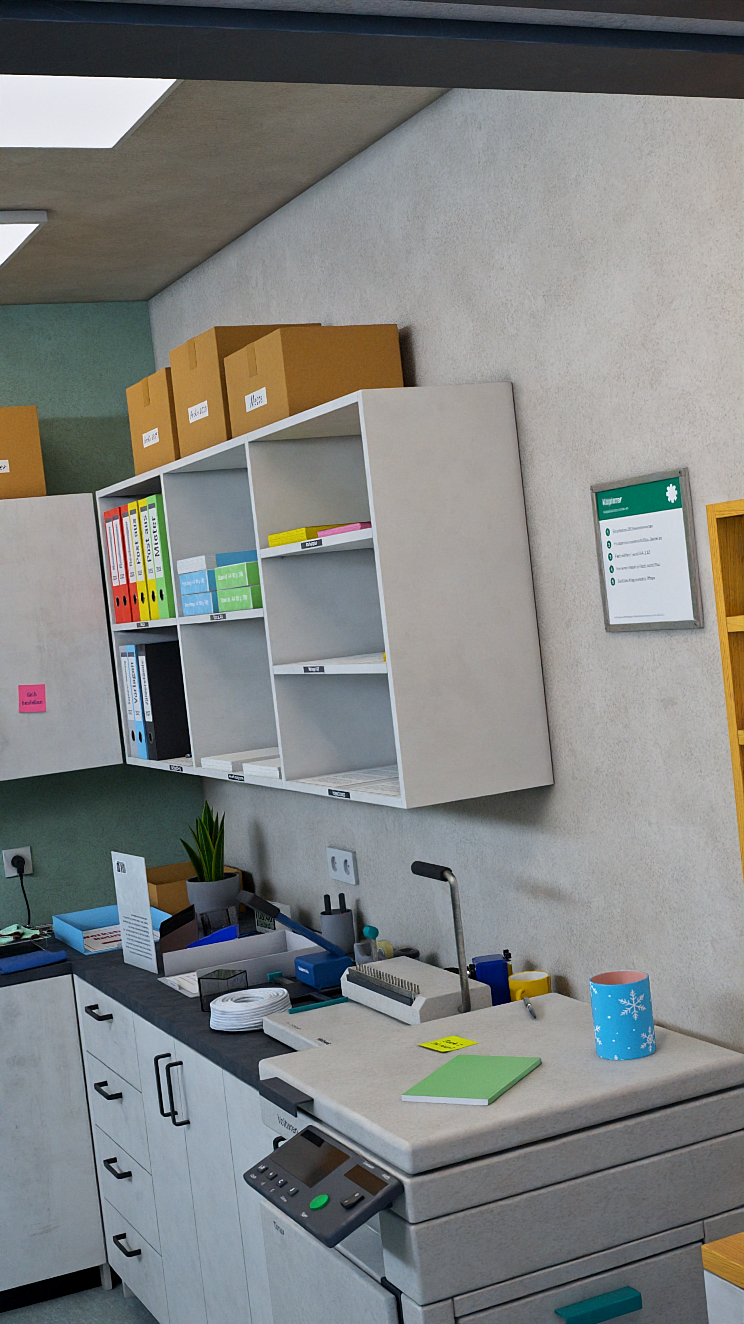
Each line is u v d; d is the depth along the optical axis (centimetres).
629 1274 247.1
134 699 462.0
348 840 417.3
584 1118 244.1
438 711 311.6
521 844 336.8
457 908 312.3
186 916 429.0
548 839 326.7
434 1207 233.7
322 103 327.3
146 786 509.8
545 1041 276.7
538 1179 240.8
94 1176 438.2
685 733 280.8
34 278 460.4
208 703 420.3
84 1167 437.1
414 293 351.5
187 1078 352.3
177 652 453.0
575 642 309.3
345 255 380.0
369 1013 331.6
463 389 314.7
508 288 316.5
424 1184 233.0
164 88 297.8
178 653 453.1
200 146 348.2
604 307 288.0
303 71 99.3
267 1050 327.8
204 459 390.0
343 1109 252.6
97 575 472.4
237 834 492.6
